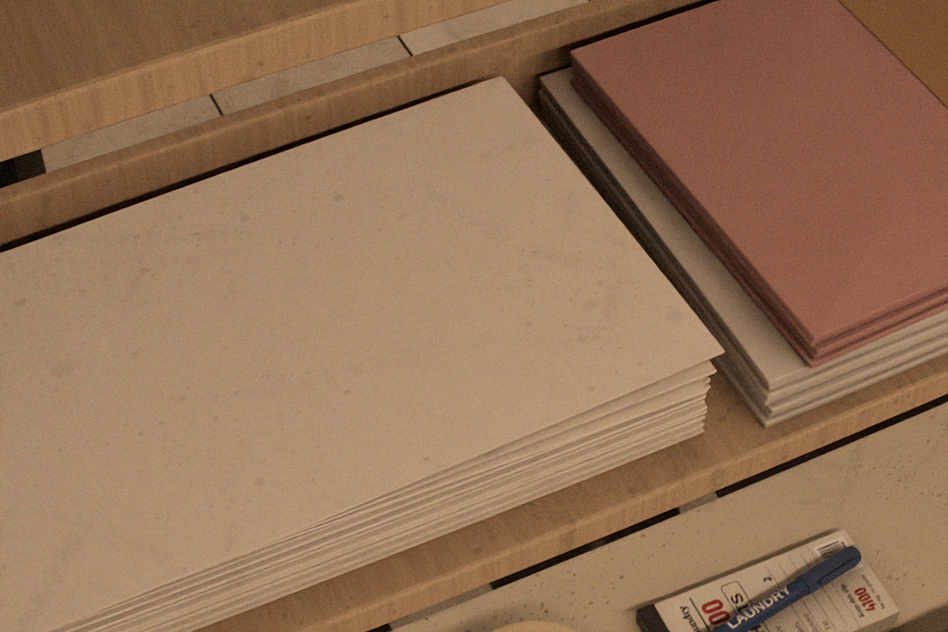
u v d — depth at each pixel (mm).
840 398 830
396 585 766
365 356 794
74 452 761
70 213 871
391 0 547
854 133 872
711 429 819
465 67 920
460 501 771
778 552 1332
